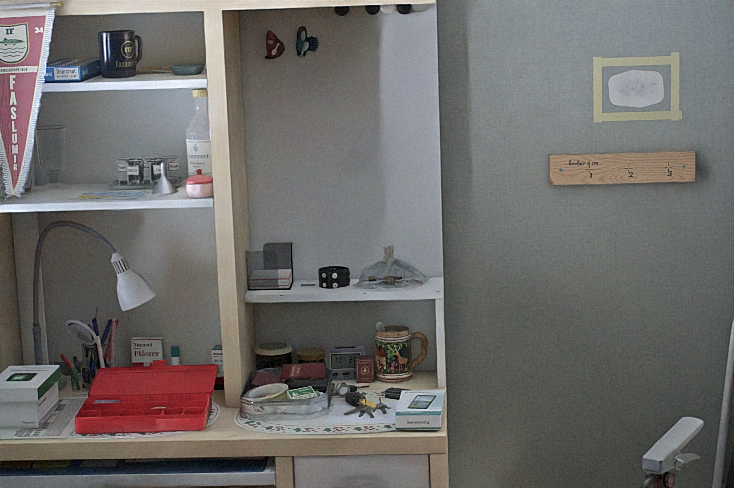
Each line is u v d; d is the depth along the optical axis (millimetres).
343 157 3553
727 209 3582
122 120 3582
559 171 3564
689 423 3201
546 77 3545
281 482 3209
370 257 3596
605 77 3537
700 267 3613
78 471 3250
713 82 3527
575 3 3508
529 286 3643
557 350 3670
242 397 3330
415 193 3561
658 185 3580
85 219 3633
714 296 3624
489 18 3525
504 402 3702
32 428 3308
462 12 3526
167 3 3244
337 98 3527
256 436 3210
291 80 3525
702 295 3625
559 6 3511
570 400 3693
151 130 3583
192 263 3640
